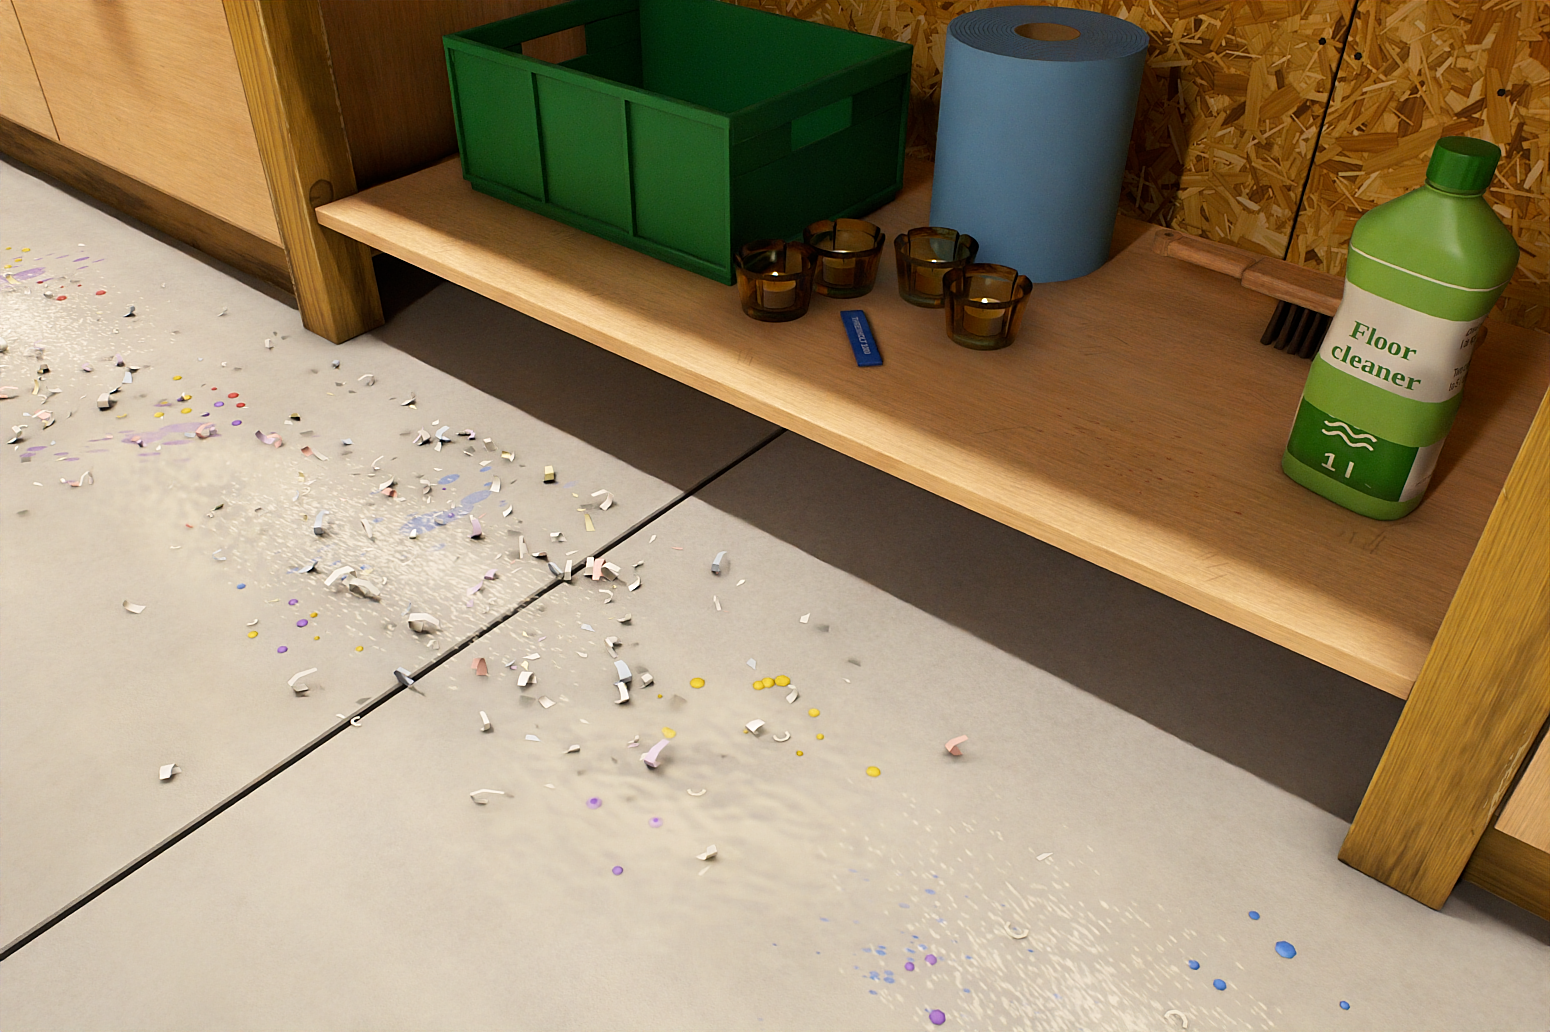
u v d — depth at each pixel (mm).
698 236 1205
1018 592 1101
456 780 921
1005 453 978
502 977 790
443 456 1267
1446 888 821
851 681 1009
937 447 984
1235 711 985
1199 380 1072
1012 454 977
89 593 1089
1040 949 810
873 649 1040
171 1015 767
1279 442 994
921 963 801
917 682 1008
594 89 1192
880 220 1343
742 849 872
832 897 841
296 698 988
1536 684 715
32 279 1584
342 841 875
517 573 1116
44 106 1664
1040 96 1114
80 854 864
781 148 1188
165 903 832
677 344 1116
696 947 809
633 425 1317
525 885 846
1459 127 1158
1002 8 1243
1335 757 947
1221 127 1298
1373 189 1232
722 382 1063
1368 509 906
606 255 1265
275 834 879
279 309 1524
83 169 1773
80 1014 767
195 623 1058
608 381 1391
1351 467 901
